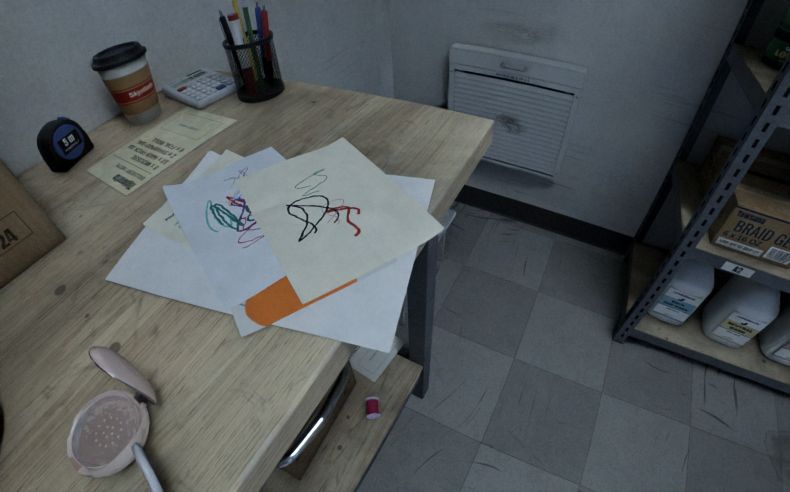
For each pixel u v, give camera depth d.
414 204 0.381
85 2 0.497
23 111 0.475
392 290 0.316
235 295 0.314
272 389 0.258
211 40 0.737
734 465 0.888
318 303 0.308
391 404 0.879
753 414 0.980
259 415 0.244
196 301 0.312
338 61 1.152
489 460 0.983
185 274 0.334
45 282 0.334
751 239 0.787
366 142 0.480
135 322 0.299
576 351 1.203
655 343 1.126
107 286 0.328
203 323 0.298
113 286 0.328
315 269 0.332
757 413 0.981
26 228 0.335
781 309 0.989
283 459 0.307
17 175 0.495
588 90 1.150
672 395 1.059
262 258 0.342
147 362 0.272
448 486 0.941
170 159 0.480
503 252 1.530
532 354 1.208
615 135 1.200
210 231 0.371
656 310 1.128
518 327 1.283
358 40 1.203
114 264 0.349
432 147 0.466
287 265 0.335
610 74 1.080
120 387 0.256
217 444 0.229
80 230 0.389
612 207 1.383
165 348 0.281
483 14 1.154
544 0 1.033
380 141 0.480
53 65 0.491
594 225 1.476
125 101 0.529
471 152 0.456
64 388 0.254
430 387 1.150
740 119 0.949
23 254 0.339
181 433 0.234
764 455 0.893
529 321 1.297
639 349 1.185
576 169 1.362
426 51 1.345
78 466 0.200
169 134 0.533
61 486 0.204
